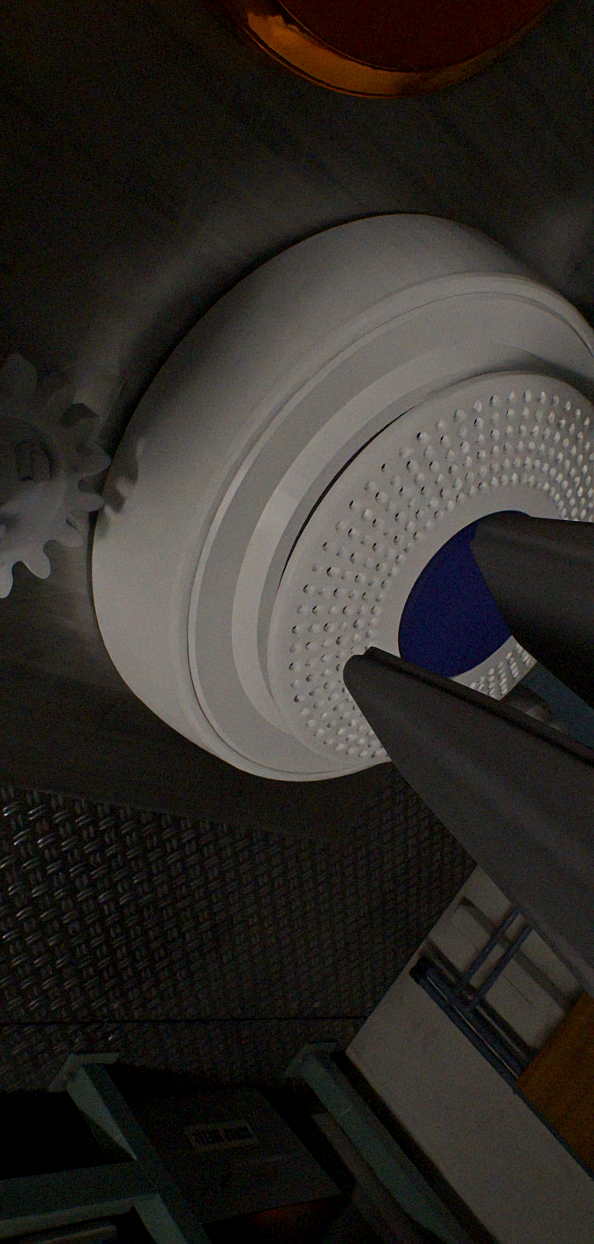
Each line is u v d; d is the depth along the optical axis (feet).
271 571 0.608
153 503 0.593
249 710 0.673
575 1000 7.097
